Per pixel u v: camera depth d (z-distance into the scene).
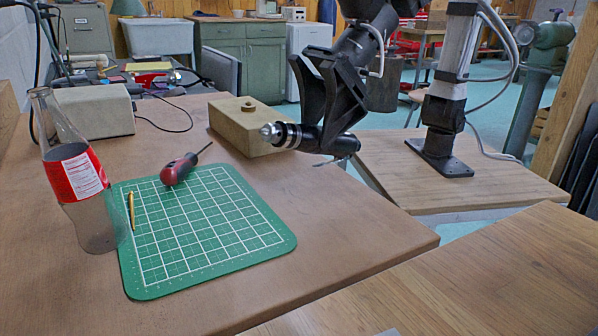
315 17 5.419
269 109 0.815
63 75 1.595
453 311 0.325
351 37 0.473
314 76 0.509
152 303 0.385
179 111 0.987
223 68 1.592
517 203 0.665
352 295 0.339
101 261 0.441
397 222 0.537
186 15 3.633
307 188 0.622
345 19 0.479
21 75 1.181
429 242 0.499
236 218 0.528
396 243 0.492
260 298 0.396
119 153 0.728
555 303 0.337
